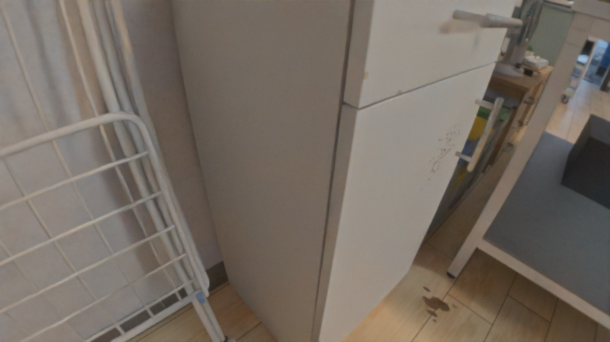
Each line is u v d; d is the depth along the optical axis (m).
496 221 0.827
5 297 0.404
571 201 0.932
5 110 0.314
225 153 0.460
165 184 0.397
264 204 0.426
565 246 0.749
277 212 0.404
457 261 0.875
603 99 3.228
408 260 0.740
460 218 1.167
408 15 0.212
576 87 2.551
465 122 0.487
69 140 0.399
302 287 0.449
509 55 1.269
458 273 0.890
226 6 0.297
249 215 0.490
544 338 0.738
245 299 0.793
